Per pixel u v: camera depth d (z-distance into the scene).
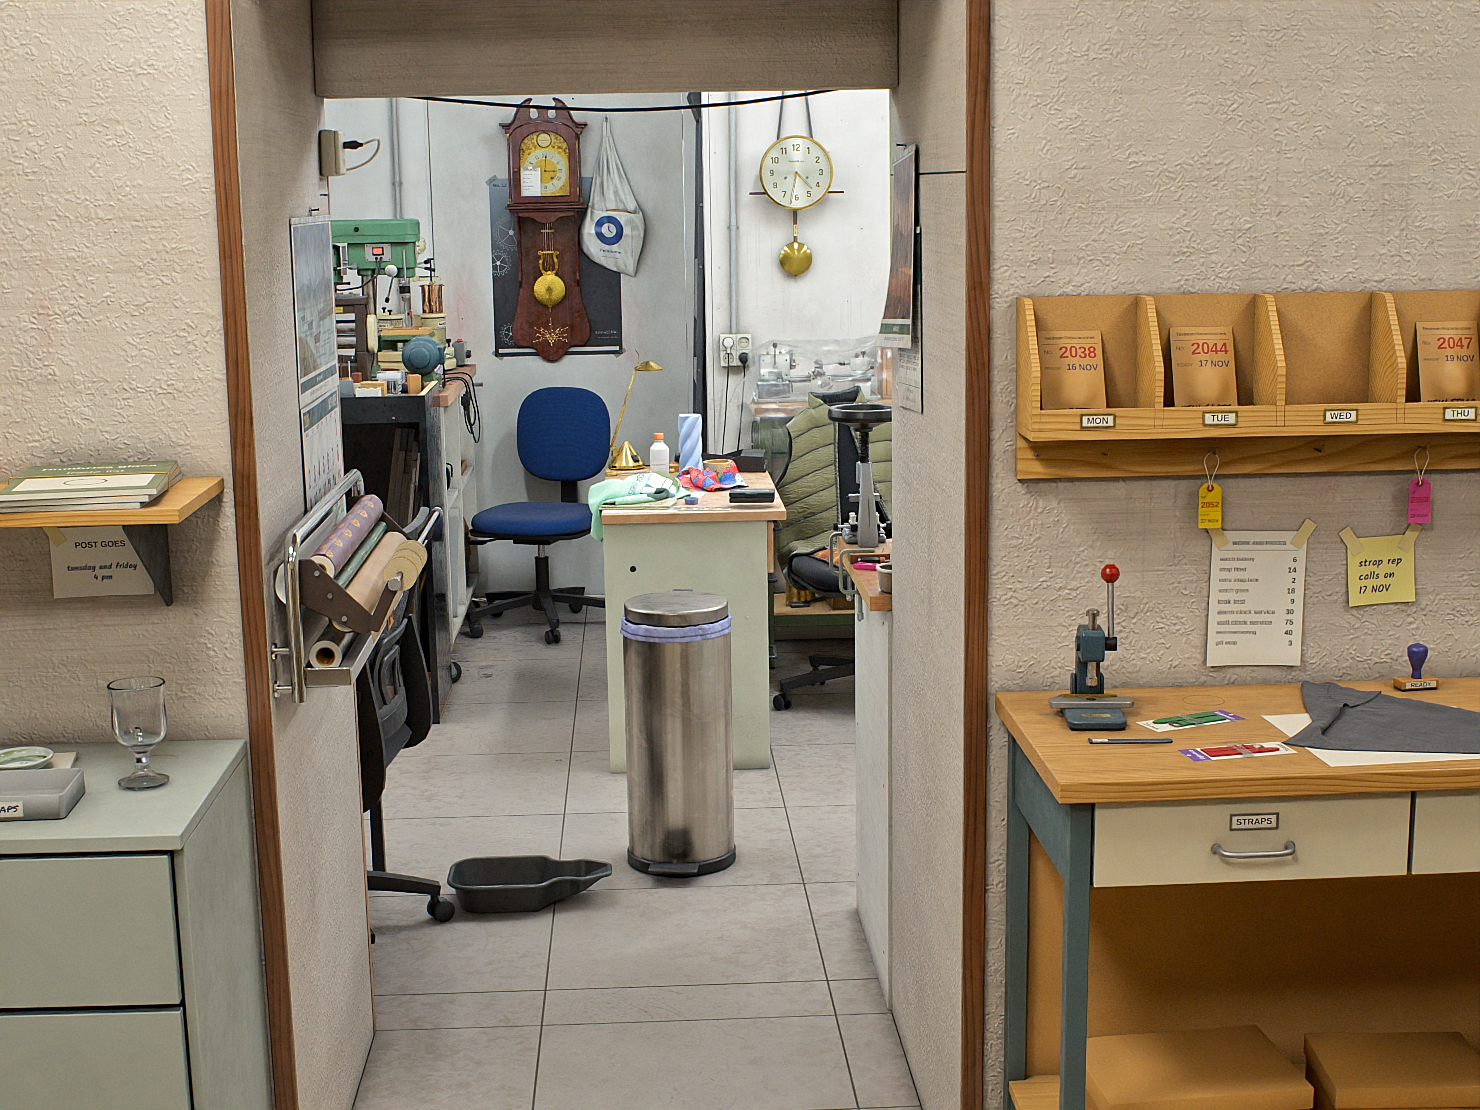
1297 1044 3.137
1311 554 3.020
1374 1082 2.827
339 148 3.568
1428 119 2.906
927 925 3.487
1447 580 3.039
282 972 3.052
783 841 5.102
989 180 2.883
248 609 2.945
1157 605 3.023
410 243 6.801
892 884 3.980
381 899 4.728
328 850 3.472
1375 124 2.904
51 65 2.795
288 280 3.217
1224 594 3.022
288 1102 3.092
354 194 7.788
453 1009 4.085
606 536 5.593
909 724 3.663
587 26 3.529
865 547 4.280
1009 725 2.907
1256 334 2.933
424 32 3.516
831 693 6.574
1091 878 2.627
